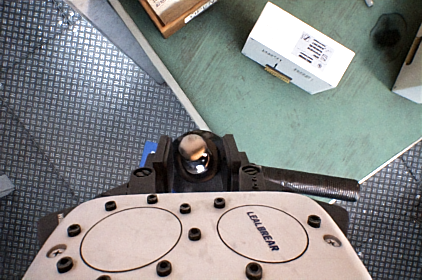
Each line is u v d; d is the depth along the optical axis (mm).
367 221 1448
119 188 135
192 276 69
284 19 391
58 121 1388
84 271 72
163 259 75
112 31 639
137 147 1402
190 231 82
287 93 488
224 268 72
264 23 390
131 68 1384
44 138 1390
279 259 76
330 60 395
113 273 71
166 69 460
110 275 71
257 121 489
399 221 1452
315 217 92
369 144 495
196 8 444
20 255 1413
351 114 492
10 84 1374
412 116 495
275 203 103
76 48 1374
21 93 1377
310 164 494
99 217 95
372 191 1441
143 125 1398
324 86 420
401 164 1438
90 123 1392
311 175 216
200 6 448
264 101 487
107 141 1398
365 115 493
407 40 488
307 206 103
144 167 143
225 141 172
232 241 82
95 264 74
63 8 1364
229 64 483
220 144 203
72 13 1365
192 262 74
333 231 90
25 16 1362
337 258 79
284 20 391
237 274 70
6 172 1393
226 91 485
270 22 390
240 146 490
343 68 396
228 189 154
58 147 1393
